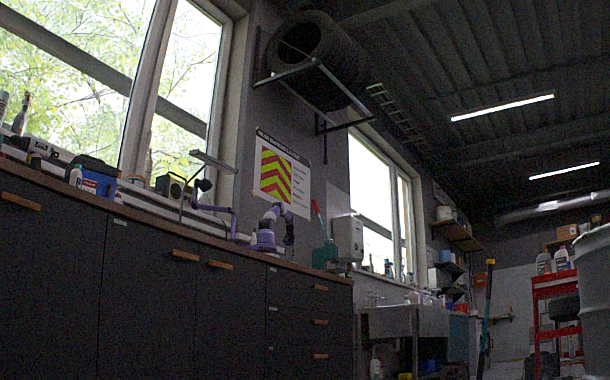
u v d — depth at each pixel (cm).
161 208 231.4
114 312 131.7
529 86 552.6
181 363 150.6
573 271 219.0
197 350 159.1
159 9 280.7
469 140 726.9
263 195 312.6
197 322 162.9
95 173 162.2
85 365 116.4
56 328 111.4
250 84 324.8
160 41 279.6
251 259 199.6
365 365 406.9
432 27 469.0
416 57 522.3
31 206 109.9
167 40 283.4
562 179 863.1
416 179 676.3
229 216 289.3
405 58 514.9
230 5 340.7
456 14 435.5
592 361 138.6
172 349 148.9
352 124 377.5
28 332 103.2
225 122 320.9
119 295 135.2
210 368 162.3
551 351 721.8
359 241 398.0
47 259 114.6
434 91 581.9
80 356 115.8
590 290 145.8
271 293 206.7
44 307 109.8
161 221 156.9
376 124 552.3
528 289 834.9
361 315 405.0
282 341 205.7
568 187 850.0
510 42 480.3
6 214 105.3
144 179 234.4
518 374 472.6
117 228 140.8
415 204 664.3
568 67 495.1
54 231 118.9
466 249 837.3
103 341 124.8
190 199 259.9
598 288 140.8
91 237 130.8
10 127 176.5
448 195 774.0
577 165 707.1
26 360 100.4
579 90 548.6
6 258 102.7
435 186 739.8
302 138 375.0
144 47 267.6
